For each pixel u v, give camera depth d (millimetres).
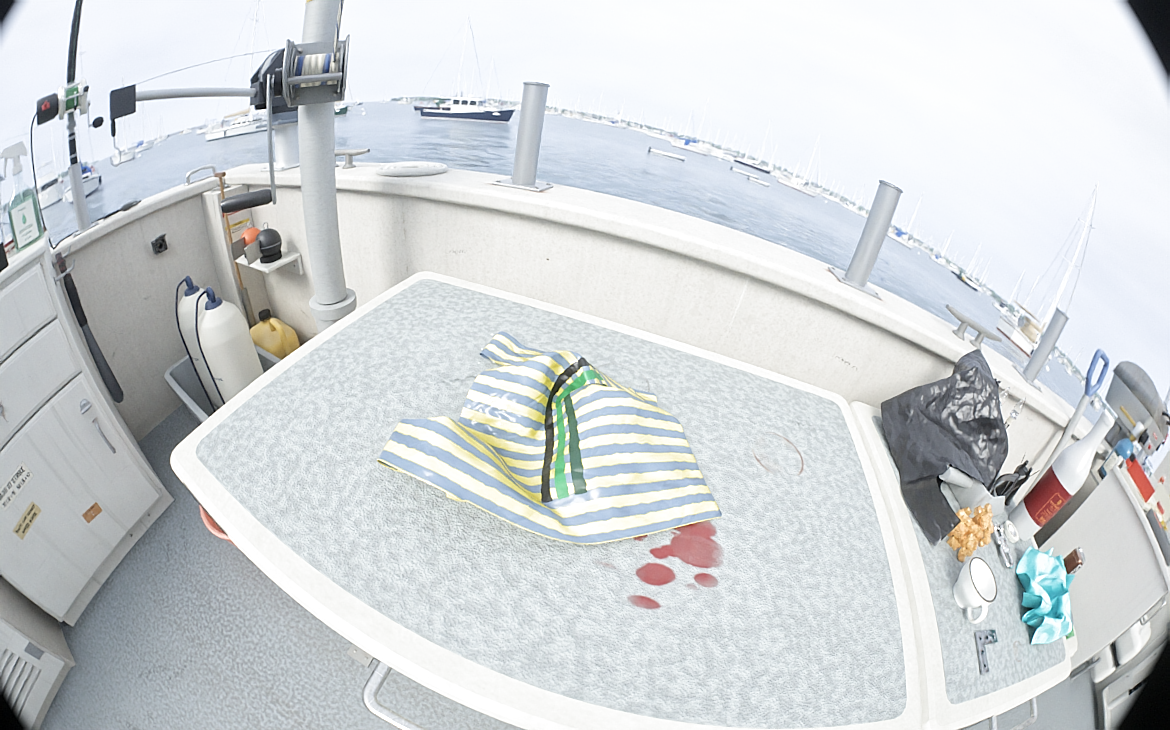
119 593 348
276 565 220
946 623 208
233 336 716
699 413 474
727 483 380
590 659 220
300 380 400
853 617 241
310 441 332
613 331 613
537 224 715
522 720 177
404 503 304
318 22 378
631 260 697
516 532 304
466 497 276
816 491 379
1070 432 375
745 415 483
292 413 355
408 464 283
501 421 380
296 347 1106
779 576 286
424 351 492
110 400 559
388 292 614
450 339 525
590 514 311
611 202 734
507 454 371
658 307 730
